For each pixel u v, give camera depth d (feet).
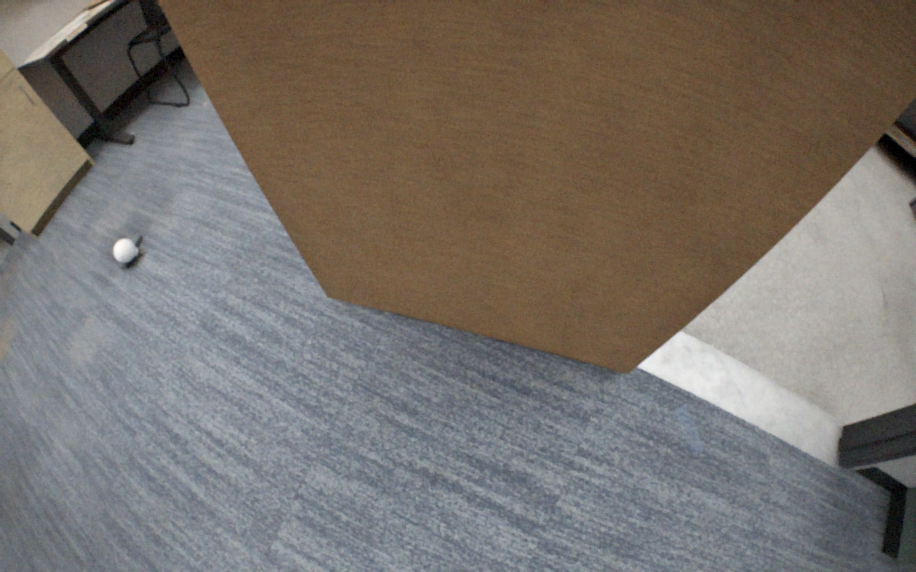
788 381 3.292
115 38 4.265
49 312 3.699
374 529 2.918
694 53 0.846
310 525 2.919
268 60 1.236
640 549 2.824
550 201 1.715
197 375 3.364
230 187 4.225
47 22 2.781
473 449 3.138
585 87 1.115
